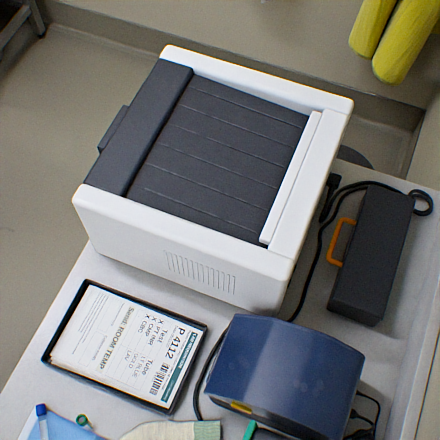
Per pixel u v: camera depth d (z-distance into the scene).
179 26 2.201
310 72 2.137
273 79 0.949
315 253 1.022
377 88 2.073
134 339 0.943
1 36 2.205
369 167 1.705
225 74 0.956
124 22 2.302
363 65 2.004
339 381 0.779
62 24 2.475
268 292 0.843
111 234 0.895
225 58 2.252
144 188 0.866
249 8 1.984
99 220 0.861
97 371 0.918
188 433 0.869
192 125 0.926
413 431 0.784
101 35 2.436
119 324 0.955
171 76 0.956
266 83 0.945
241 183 0.883
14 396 0.905
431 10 1.475
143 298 0.983
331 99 0.928
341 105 0.922
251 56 2.188
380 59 1.711
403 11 1.534
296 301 0.979
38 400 0.902
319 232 1.035
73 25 2.452
